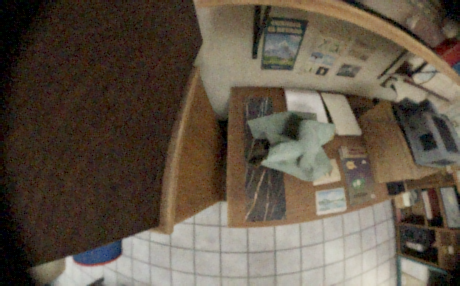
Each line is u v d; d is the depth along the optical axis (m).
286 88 0.591
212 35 0.361
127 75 0.110
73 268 0.629
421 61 0.272
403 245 0.706
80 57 0.053
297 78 0.555
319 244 0.933
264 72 0.533
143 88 0.141
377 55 0.343
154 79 0.162
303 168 0.434
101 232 0.069
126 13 0.081
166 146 0.207
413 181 0.756
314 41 0.364
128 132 0.121
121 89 0.105
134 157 0.130
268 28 0.337
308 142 0.383
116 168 0.102
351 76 0.486
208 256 0.926
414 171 0.234
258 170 0.447
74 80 0.053
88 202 0.065
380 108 0.372
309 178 0.426
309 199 0.399
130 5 0.082
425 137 0.200
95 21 0.053
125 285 0.696
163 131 0.198
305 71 0.506
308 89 0.606
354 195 0.386
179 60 0.234
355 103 0.584
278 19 0.304
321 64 0.456
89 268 0.692
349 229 0.959
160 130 0.189
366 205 0.369
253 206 0.397
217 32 0.352
